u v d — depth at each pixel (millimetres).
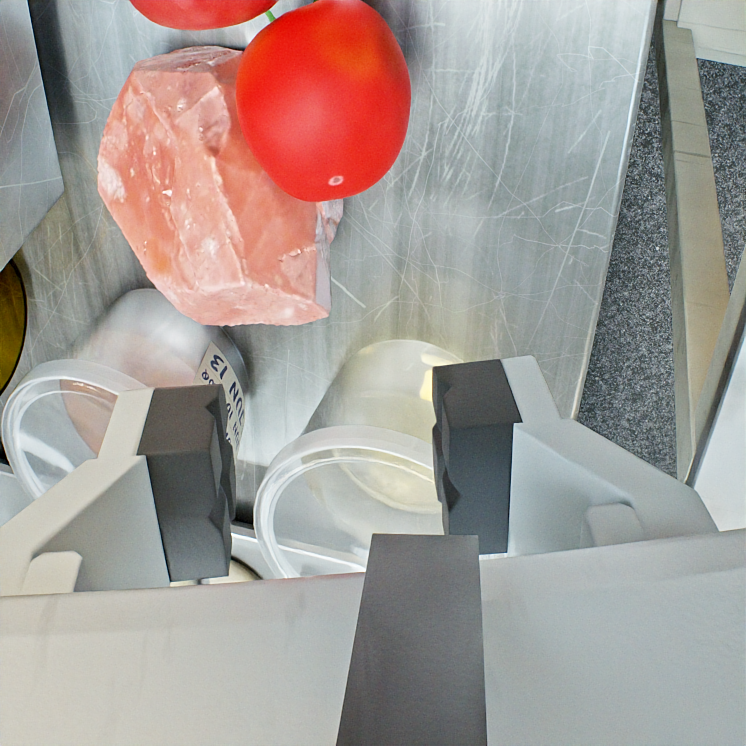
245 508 501
